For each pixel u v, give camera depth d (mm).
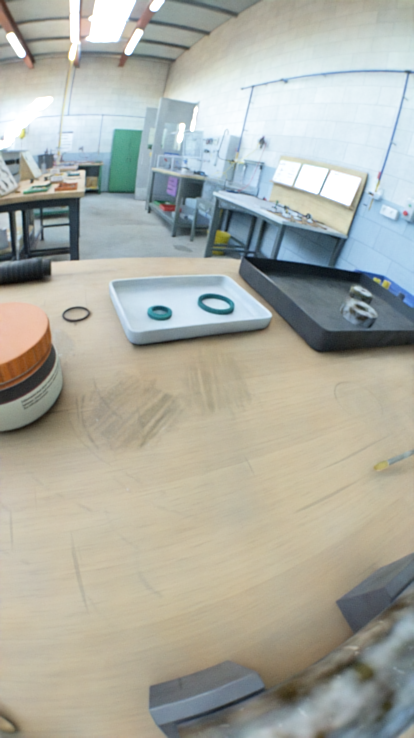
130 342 290
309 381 295
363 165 1654
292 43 1614
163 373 264
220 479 193
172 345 299
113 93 4842
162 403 236
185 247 3371
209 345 310
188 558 147
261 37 1912
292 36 1554
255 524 171
